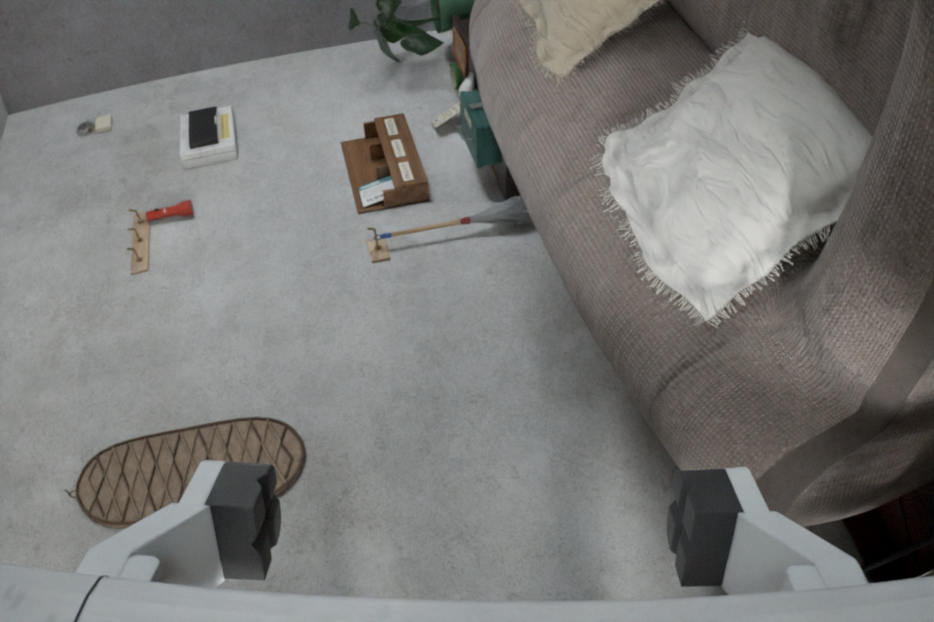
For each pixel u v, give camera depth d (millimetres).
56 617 103
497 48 1697
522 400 2172
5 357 2305
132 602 107
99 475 2013
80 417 2157
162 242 2620
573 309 2381
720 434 1092
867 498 1077
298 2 3219
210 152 2848
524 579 1833
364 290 2452
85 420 2150
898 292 847
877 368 921
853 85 1068
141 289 2480
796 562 129
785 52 1201
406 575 1848
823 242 1110
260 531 153
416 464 2049
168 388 2222
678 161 1217
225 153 2868
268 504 157
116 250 2602
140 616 105
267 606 109
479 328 2342
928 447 1029
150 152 2954
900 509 1775
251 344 2322
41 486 2006
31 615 103
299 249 2577
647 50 1514
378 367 2258
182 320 2389
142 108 3158
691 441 1135
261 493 150
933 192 749
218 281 2493
